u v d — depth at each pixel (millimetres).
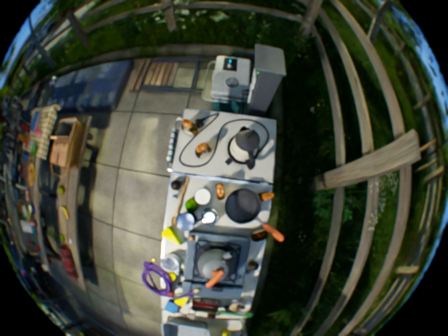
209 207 852
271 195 757
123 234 1541
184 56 2006
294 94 1721
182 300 690
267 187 874
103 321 1099
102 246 1491
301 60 1918
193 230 811
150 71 1910
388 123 1702
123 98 1877
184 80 1918
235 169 893
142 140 1761
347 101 1773
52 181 1629
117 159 1715
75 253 1042
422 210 1225
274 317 1219
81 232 1507
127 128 1797
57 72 1986
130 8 2267
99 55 1967
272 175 888
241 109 1672
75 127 1138
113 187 1647
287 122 1692
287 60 1805
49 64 1807
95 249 1473
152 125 1796
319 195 1295
